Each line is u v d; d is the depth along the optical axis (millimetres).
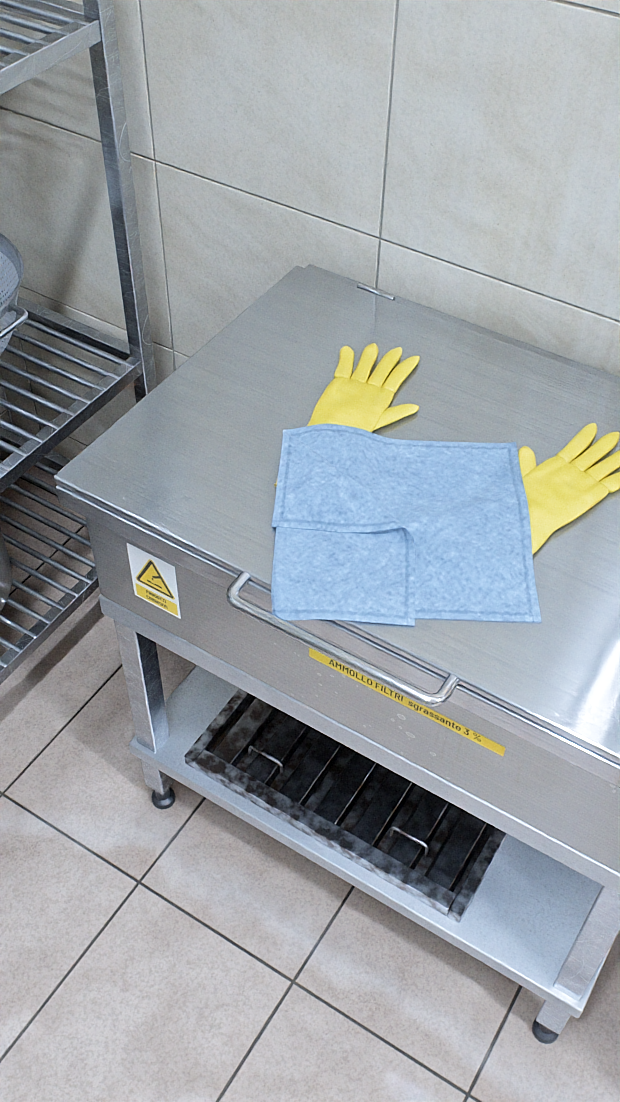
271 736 1748
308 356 1450
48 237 1945
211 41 1483
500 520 1223
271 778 1690
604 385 1419
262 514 1247
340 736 1348
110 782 1924
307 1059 1613
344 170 1499
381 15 1322
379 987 1687
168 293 1868
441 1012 1663
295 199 1579
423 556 1194
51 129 1764
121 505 1253
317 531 1225
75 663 2100
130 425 1349
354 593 1164
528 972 1508
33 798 1900
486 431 1353
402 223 1503
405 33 1320
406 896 1580
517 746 1151
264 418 1362
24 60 1324
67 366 2174
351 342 1473
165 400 1383
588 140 1280
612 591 1177
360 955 1721
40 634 1902
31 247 1991
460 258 1487
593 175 1305
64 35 1369
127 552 1345
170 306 1884
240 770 1690
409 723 1240
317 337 1479
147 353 1822
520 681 1093
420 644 1123
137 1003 1664
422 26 1302
